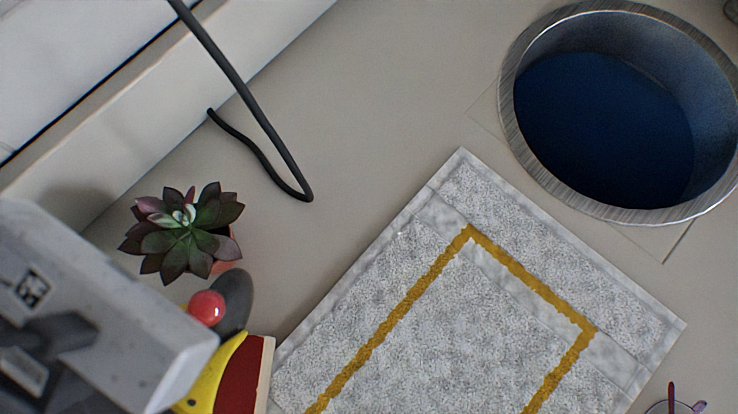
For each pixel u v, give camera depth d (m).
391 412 0.346
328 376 0.354
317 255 0.386
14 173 0.314
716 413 0.346
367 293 0.372
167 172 0.410
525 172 0.405
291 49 0.446
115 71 0.342
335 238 0.390
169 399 0.144
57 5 0.278
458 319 0.365
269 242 0.390
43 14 0.276
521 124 0.909
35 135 0.324
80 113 0.326
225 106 0.429
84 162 0.347
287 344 0.361
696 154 0.468
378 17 0.456
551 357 0.355
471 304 0.368
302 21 0.439
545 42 0.472
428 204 0.393
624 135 0.746
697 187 0.435
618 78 0.677
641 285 0.374
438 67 0.438
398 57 0.442
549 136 0.876
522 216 0.389
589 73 0.707
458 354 0.357
